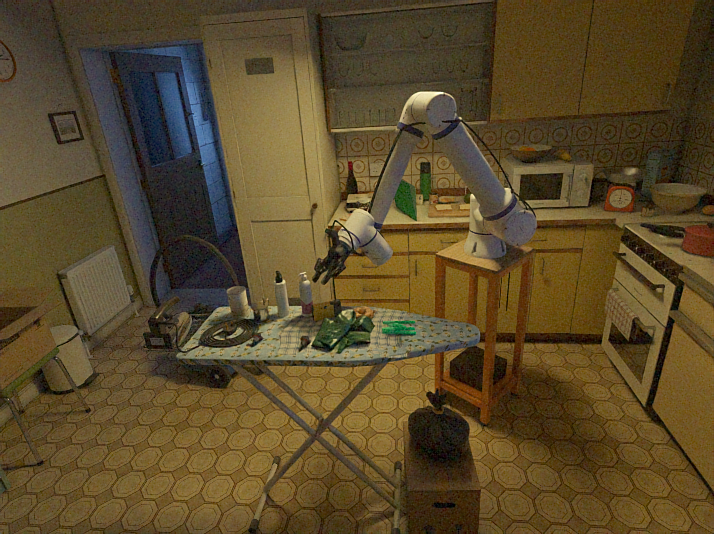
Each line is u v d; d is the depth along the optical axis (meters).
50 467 2.207
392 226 2.642
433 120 1.543
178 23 2.871
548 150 2.619
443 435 1.646
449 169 3.050
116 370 2.942
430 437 1.662
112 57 3.300
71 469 2.186
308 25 2.299
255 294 2.997
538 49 2.426
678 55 2.367
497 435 2.209
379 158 3.073
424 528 1.684
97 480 2.113
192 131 4.425
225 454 2.207
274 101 2.472
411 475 1.669
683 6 2.278
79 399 2.525
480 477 1.988
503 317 2.834
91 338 3.207
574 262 2.630
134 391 2.722
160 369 2.919
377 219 1.814
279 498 1.954
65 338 2.661
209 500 1.968
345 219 2.719
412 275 2.785
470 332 1.512
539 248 2.619
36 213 2.776
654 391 2.153
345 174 3.147
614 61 2.410
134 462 2.199
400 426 2.306
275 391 2.633
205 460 2.180
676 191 2.570
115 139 3.352
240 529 1.830
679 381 1.932
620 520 1.766
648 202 2.687
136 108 3.537
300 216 2.728
